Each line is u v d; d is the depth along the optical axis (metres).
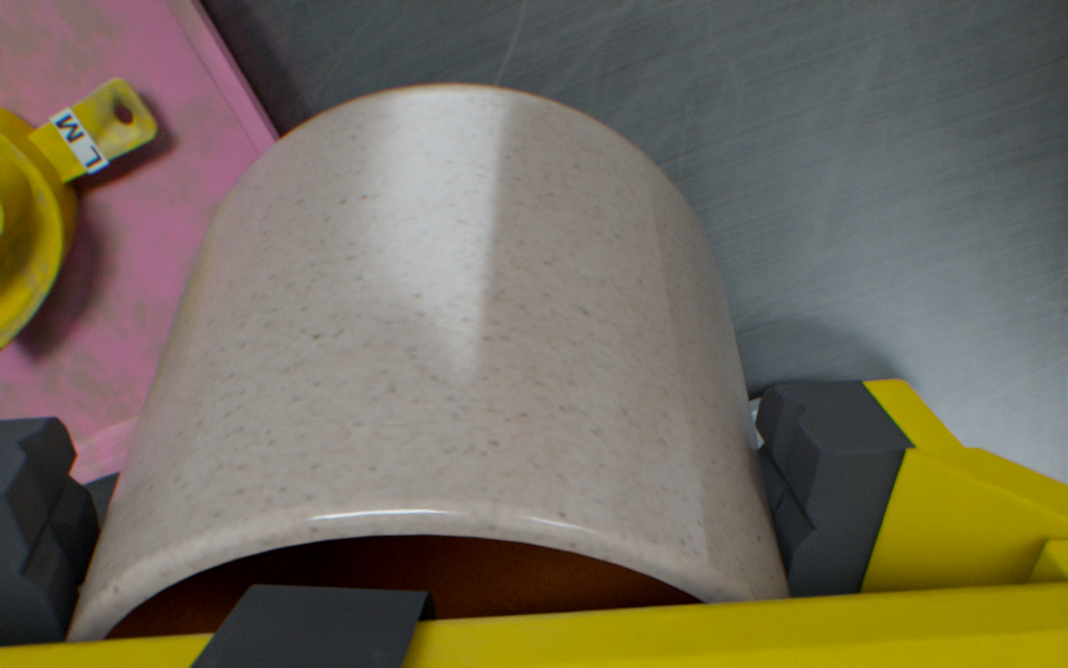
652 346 0.090
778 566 0.092
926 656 0.050
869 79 0.217
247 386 0.081
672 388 0.088
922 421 0.090
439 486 0.070
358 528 0.070
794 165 0.236
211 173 0.244
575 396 0.079
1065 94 0.215
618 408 0.081
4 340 0.267
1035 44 0.208
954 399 0.286
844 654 0.050
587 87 0.225
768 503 0.099
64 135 0.228
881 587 0.095
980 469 0.083
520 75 0.223
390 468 0.071
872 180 0.237
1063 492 0.079
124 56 0.221
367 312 0.082
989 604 0.055
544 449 0.074
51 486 0.089
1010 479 0.081
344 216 0.092
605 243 0.096
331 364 0.079
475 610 0.162
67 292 0.275
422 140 0.100
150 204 0.252
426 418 0.074
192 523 0.073
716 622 0.053
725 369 0.102
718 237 0.253
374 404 0.075
